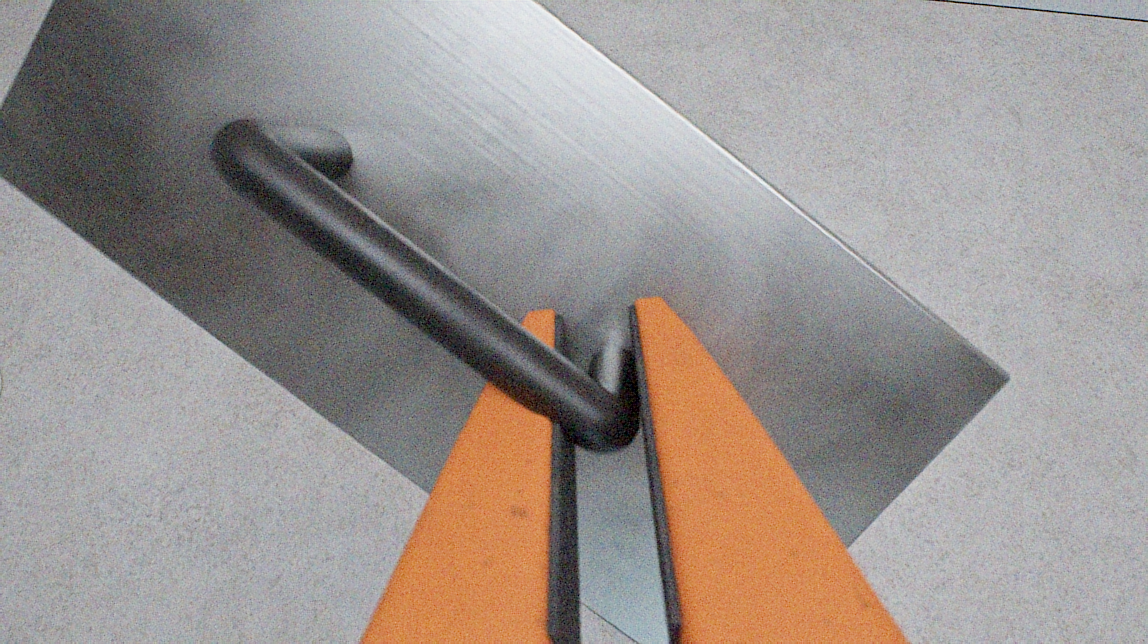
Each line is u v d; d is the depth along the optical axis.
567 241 0.121
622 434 0.094
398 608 0.072
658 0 0.586
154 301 0.486
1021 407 0.436
